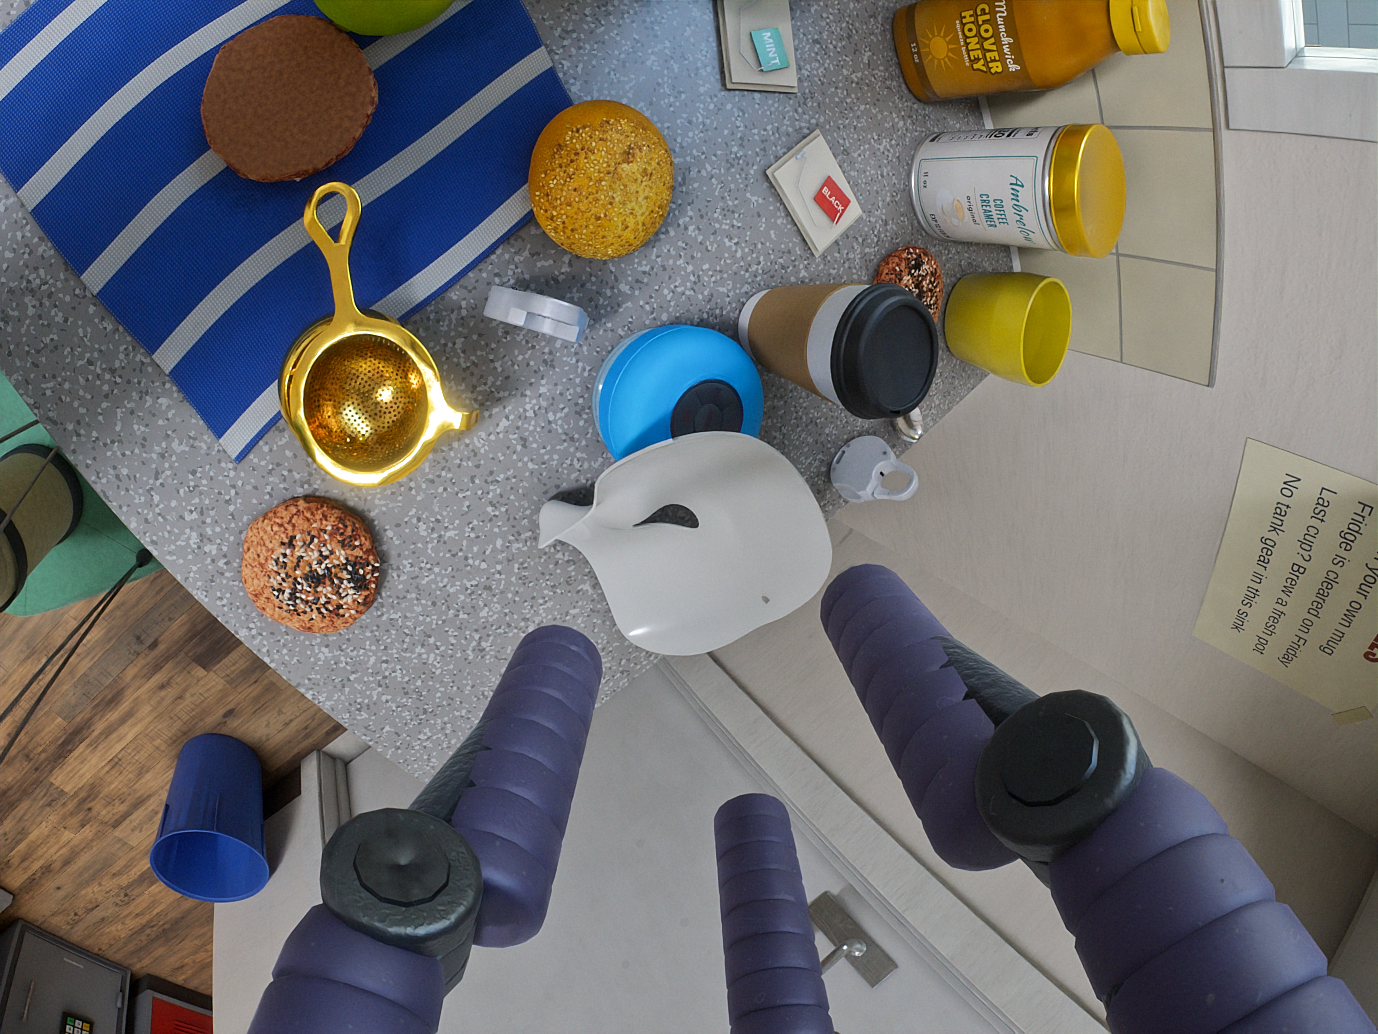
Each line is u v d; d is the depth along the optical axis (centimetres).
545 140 22.5
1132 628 58.4
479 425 27.9
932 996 52.1
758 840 8.6
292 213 20.0
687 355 27.0
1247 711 46.2
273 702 110.1
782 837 8.7
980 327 39.0
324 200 20.5
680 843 82.9
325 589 24.8
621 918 75.5
